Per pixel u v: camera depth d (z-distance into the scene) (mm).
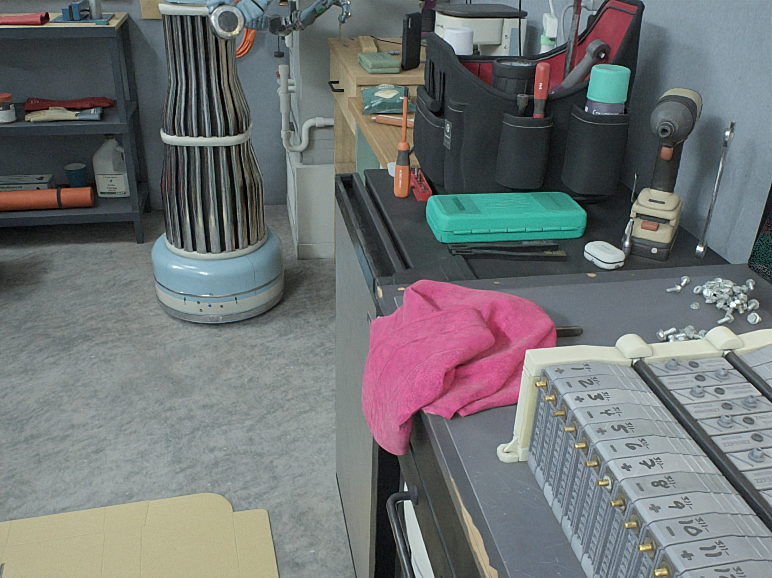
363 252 1156
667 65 1347
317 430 2065
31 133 2807
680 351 633
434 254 1133
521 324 793
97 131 2854
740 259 1181
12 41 2982
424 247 1155
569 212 1181
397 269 1096
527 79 1219
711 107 1228
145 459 1931
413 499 782
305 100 2754
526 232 1177
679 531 446
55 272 2857
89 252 3026
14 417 2062
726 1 1168
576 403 559
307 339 2488
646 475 491
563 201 1220
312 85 2732
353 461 1480
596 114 1161
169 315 2596
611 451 511
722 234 1223
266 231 2630
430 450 716
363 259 1158
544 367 606
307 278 2886
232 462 1935
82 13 2784
